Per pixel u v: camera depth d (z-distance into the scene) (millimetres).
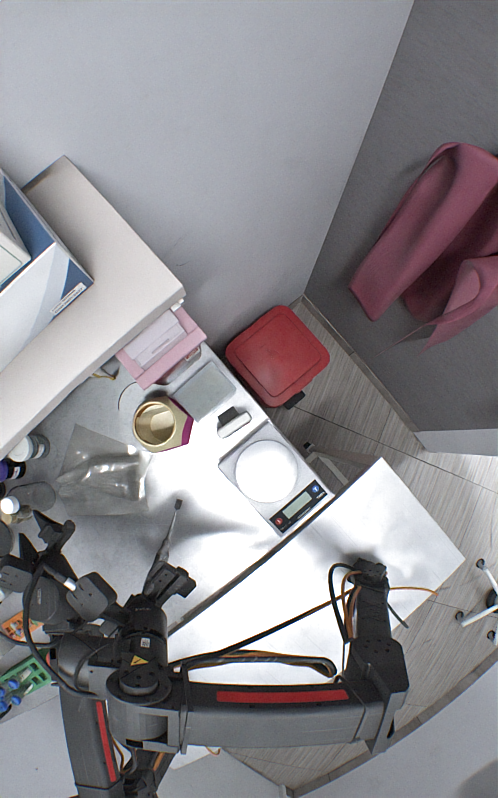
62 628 410
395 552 696
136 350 544
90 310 264
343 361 1622
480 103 379
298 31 296
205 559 679
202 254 659
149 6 187
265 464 653
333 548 699
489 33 260
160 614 414
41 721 844
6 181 206
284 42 305
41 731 806
